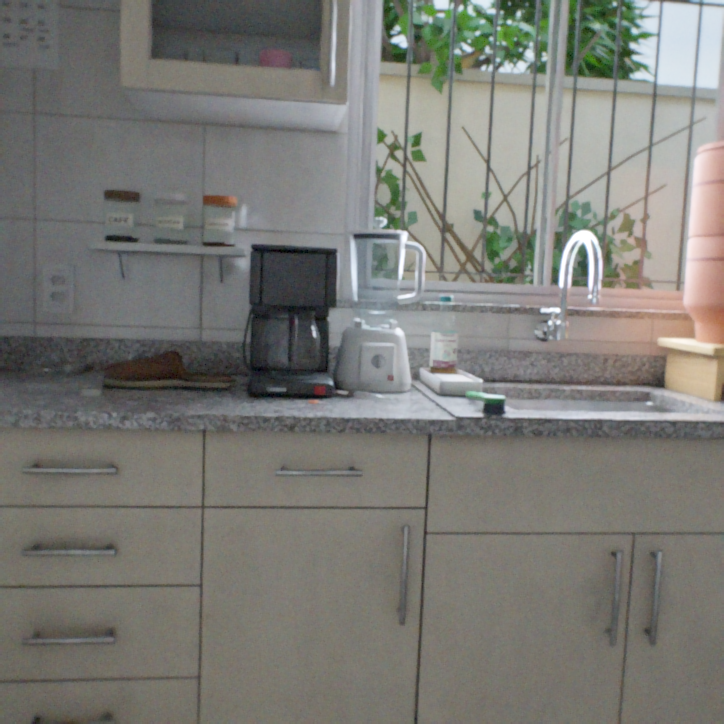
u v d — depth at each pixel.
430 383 1.807
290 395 1.591
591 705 1.553
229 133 1.902
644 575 1.537
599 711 1.556
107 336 1.918
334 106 1.653
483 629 1.507
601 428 1.456
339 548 1.455
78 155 1.865
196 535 1.419
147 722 1.445
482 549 1.490
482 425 1.427
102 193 1.881
